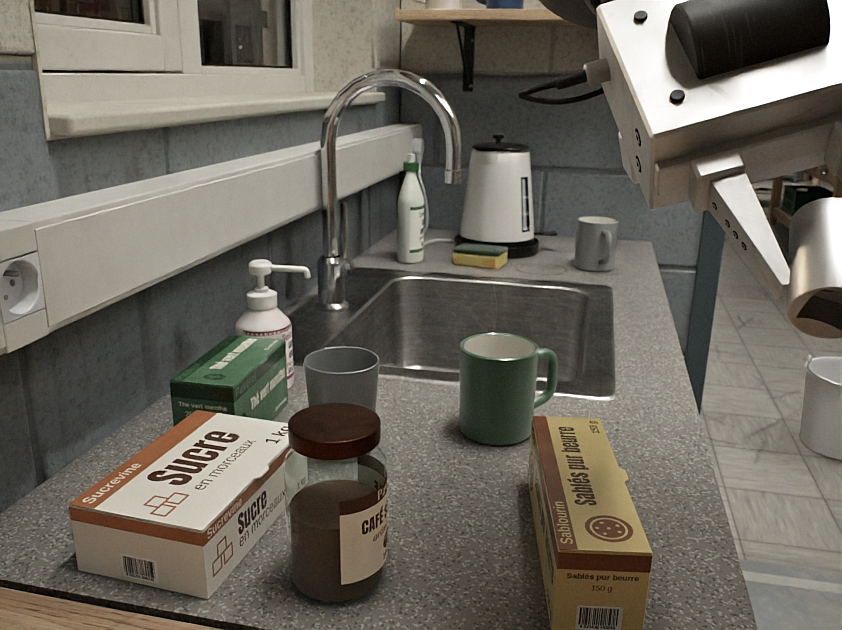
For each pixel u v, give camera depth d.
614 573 0.486
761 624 1.824
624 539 0.494
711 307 1.738
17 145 0.617
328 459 0.494
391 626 0.508
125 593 0.536
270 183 0.973
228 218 0.869
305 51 1.537
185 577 0.531
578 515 0.521
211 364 0.752
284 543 0.597
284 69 1.468
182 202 0.769
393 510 0.644
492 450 0.751
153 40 1.019
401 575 0.561
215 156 0.941
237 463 0.603
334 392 0.692
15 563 0.566
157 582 0.540
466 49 1.697
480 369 0.735
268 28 1.586
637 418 0.826
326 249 1.157
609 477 0.571
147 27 1.017
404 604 0.530
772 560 2.070
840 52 0.311
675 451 0.754
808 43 0.314
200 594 0.531
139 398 0.821
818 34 0.311
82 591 0.537
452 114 1.059
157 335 0.846
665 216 1.711
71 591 0.537
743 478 2.497
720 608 0.530
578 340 1.317
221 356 0.773
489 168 1.507
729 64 0.318
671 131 0.313
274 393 0.805
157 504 0.544
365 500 0.507
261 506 0.598
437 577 0.559
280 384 0.821
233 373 0.730
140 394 0.822
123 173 0.761
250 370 0.738
